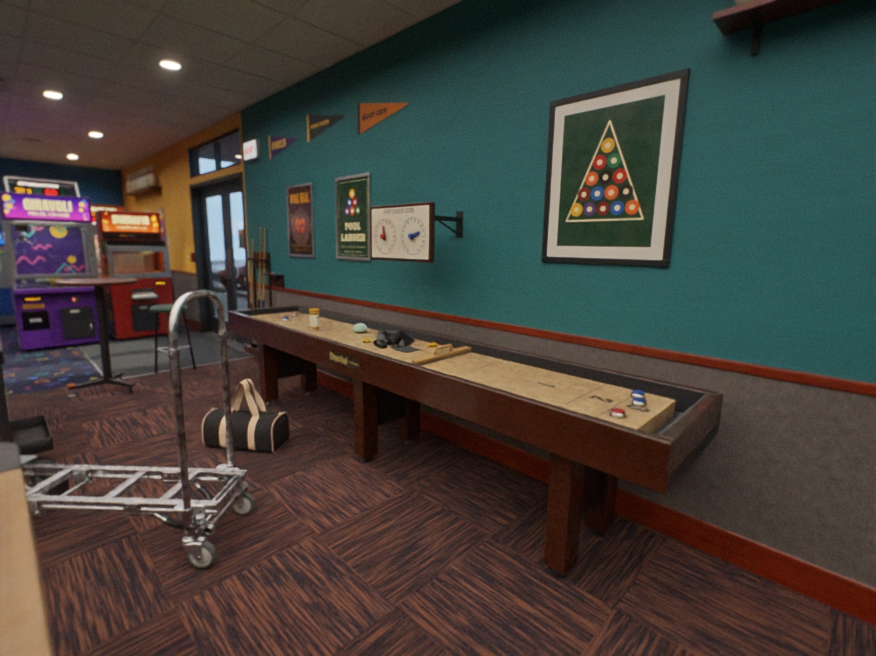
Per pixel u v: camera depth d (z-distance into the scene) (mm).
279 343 3240
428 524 2234
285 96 4304
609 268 2242
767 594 1814
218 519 1967
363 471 2745
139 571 1884
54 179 8743
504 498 2476
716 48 1826
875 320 1584
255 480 2621
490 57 2604
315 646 1547
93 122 5653
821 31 1600
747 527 1937
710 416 1743
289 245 4548
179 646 1538
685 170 1954
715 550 2032
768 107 1729
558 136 2350
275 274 4717
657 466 1416
